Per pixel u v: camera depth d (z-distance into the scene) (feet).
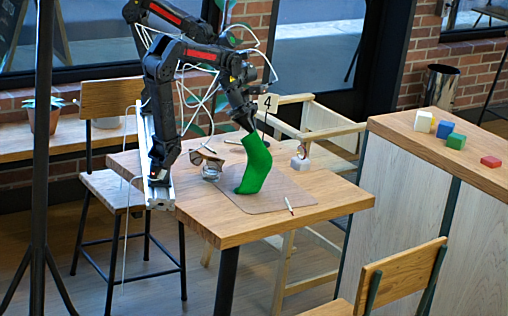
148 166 9.110
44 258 9.261
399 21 16.909
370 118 10.100
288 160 10.041
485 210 9.006
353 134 11.519
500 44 18.784
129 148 12.898
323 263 12.954
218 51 8.555
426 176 9.568
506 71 19.305
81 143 12.232
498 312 9.074
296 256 13.042
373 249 10.399
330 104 17.357
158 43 8.231
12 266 11.822
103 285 11.690
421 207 9.696
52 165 13.269
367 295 7.630
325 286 12.376
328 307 9.109
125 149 12.862
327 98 17.239
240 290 12.006
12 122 12.541
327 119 11.855
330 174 9.835
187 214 8.563
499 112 19.693
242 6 14.231
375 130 10.059
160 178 8.672
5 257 12.003
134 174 9.207
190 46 8.298
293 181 9.508
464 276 9.362
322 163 11.598
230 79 8.819
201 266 12.447
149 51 8.252
